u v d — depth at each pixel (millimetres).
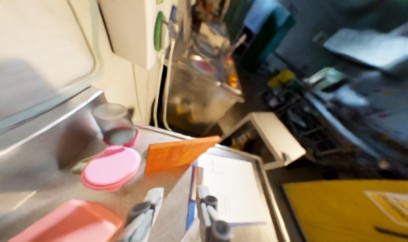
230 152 521
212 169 420
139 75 500
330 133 2428
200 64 915
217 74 913
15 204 226
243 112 2658
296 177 2185
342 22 5974
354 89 6396
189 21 734
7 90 176
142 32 262
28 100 194
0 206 210
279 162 797
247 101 3146
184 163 358
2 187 197
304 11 5571
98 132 319
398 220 1075
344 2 5078
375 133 3278
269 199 478
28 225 224
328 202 1330
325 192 1362
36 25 180
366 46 3864
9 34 166
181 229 291
